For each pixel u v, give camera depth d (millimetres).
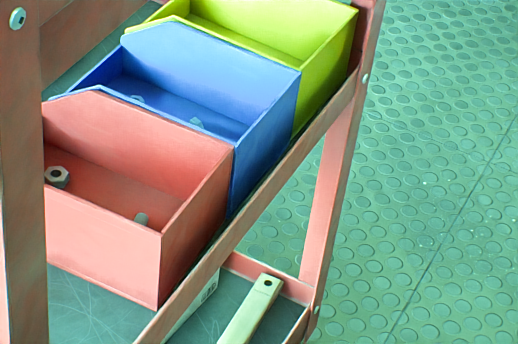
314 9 956
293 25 978
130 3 576
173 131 806
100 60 972
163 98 936
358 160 1624
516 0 1991
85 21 540
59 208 748
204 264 770
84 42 548
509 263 1498
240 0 993
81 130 851
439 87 1776
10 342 532
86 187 846
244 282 1210
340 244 1492
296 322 1175
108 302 769
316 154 1625
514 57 1859
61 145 871
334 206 1061
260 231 1496
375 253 1486
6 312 518
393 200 1568
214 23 1025
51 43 519
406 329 1393
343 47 941
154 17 973
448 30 1900
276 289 1169
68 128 856
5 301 513
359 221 1529
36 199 498
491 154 1665
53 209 752
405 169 1620
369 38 930
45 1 445
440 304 1430
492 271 1483
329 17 953
